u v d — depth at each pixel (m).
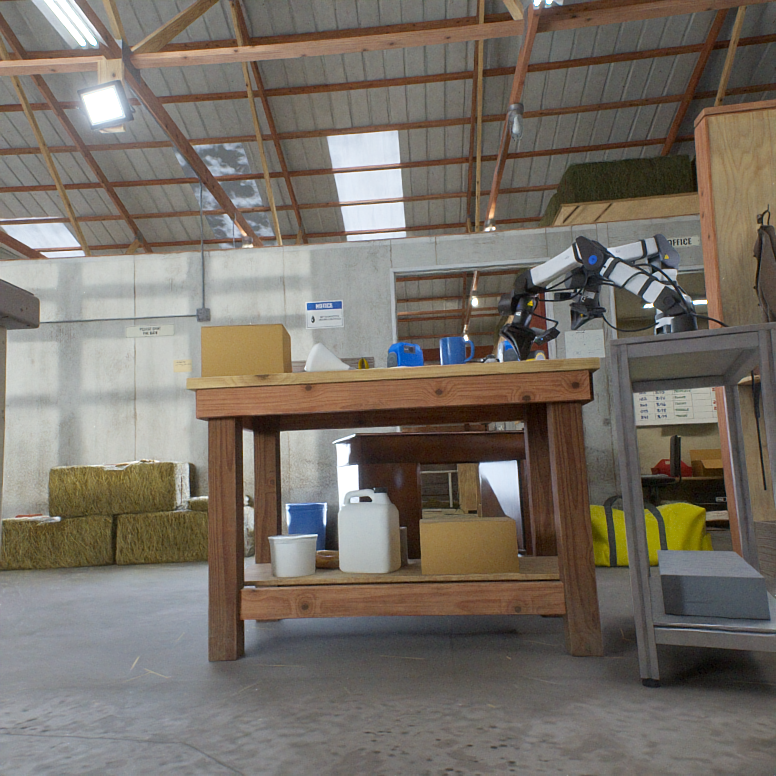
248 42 7.673
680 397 8.653
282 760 1.358
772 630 1.683
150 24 7.666
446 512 10.767
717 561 2.114
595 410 5.297
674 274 2.444
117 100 4.064
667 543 3.879
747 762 1.311
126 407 5.632
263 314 5.619
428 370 2.120
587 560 2.065
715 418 8.589
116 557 5.009
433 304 12.547
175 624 2.736
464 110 8.686
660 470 8.307
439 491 13.087
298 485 5.435
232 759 1.376
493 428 12.293
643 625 1.765
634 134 9.075
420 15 7.562
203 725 1.575
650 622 1.754
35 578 4.534
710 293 3.908
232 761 1.367
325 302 5.582
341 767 1.313
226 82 8.309
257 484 2.746
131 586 3.892
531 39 4.181
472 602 2.099
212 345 2.226
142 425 5.603
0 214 10.401
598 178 5.567
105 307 5.744
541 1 3.809
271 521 2.724
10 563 5.101
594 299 2.414
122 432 5.611
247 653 2.207
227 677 1.947
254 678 1.923
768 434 1.713
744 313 3.816
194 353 5.633
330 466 5.429
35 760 1.443
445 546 2.217
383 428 5.426
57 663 2.230
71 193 9.980
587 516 2.078
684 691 1.715
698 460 8.331
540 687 1.755
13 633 2.763
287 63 8.063
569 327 5.385
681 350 1.789
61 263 5.820
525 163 9.471
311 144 9.128
